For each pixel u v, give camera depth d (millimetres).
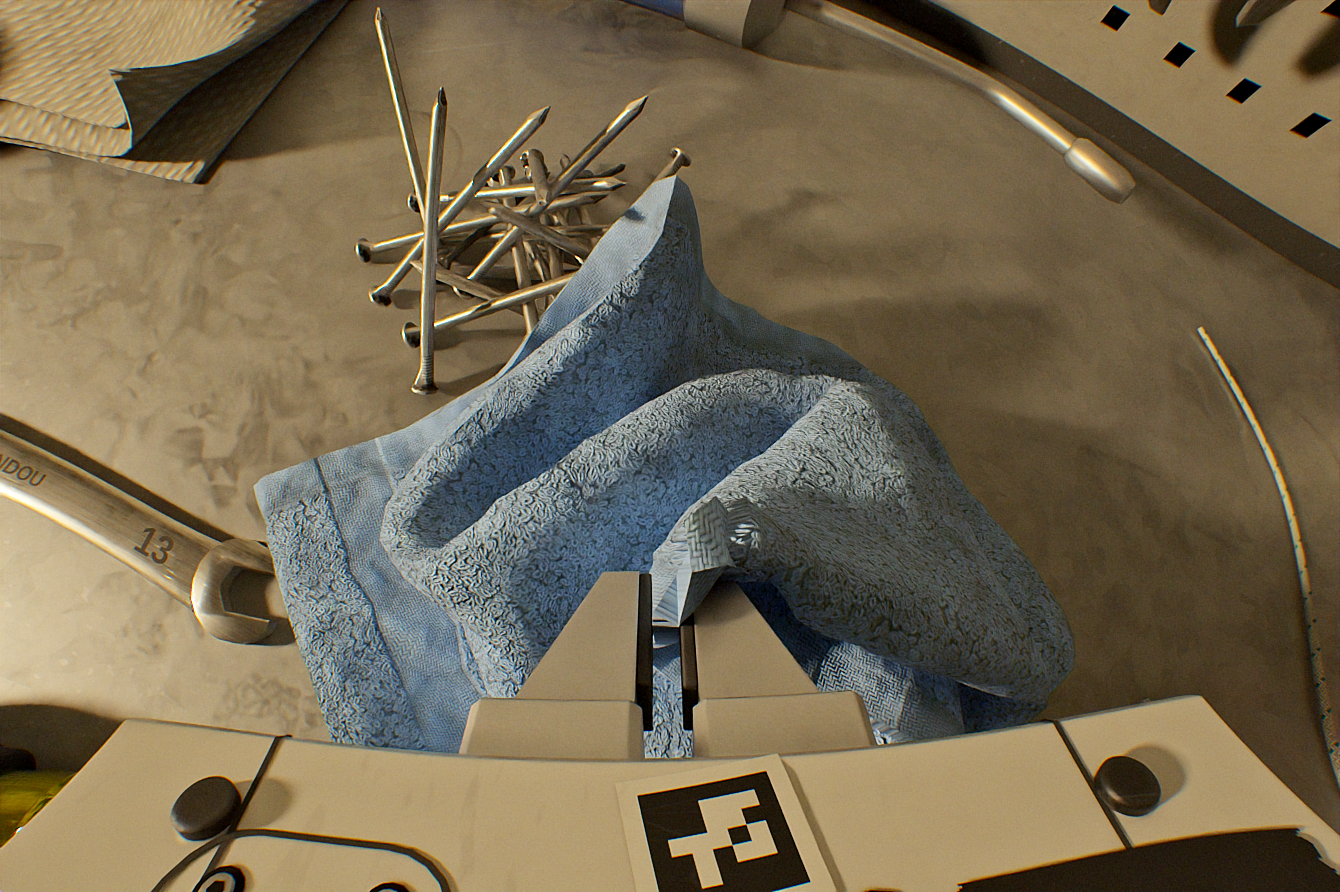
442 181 231
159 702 152
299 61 248
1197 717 56
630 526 150
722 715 75
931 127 285
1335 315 296
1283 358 274
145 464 175
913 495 145
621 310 154
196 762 53
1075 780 52
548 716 75
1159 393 248
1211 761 52
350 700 149
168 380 187
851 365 215
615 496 147
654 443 153
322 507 172
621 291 153
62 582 158
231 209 214
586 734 73
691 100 265
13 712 144
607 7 286
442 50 259
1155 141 299
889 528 134
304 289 206
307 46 250
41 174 208
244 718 155
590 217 215
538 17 276
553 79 260
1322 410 265
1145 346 257
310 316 203
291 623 157
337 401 194
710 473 161
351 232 217
